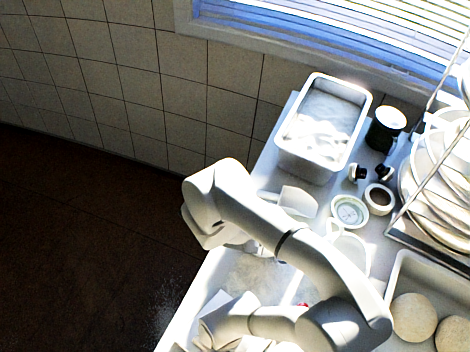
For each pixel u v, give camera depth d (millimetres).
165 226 1899
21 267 2008
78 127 1979
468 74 481
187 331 798
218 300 804
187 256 1822
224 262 845
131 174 2047
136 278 1844
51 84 1745
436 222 650
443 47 672
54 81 1713
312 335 324
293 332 376
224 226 479
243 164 1563
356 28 793
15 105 2075
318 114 845
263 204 376
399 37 732
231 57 1115
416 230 727
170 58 1257
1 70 1821
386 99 911
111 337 1778
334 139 812
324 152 811
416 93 818
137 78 1437
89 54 1438
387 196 787
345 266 307
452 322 643
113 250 1919
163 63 1296
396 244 763
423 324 652
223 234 495
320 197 841
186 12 1028
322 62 928
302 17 917
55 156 2212
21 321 1907
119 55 1366
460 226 631
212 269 846
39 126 2164
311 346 333
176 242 1858
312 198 817
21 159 2267
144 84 1449
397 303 692
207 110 1399
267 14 902
